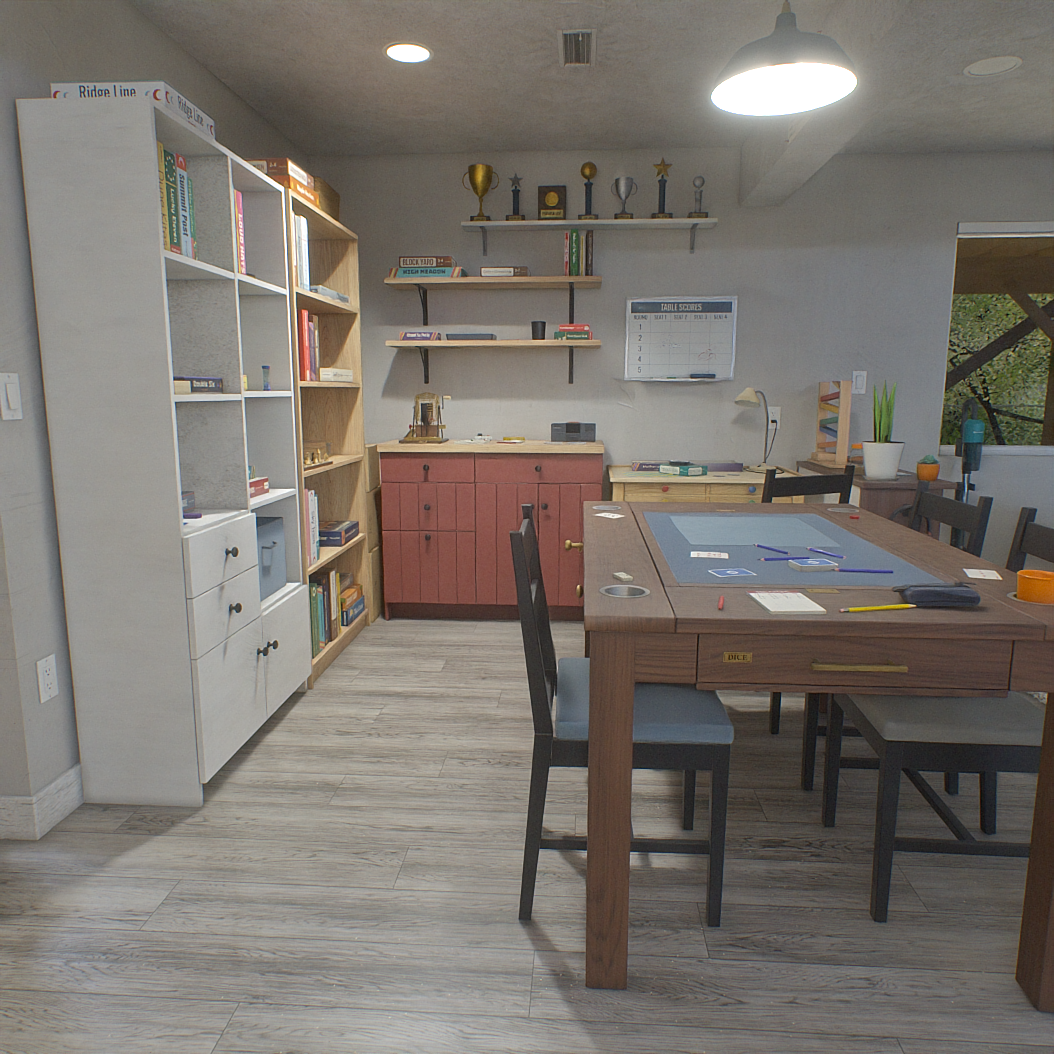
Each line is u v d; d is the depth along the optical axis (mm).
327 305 3358
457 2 2455
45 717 2104
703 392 4108
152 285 1996
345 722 2796
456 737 2675
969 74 2891
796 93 2055
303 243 2992
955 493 4037
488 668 3341
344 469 3818
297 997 1527
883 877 1719
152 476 2077
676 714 1703
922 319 3975
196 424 2488
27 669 2033
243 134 3279
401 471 3883
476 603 4055
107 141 1946
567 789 2326
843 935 1702
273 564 2826
